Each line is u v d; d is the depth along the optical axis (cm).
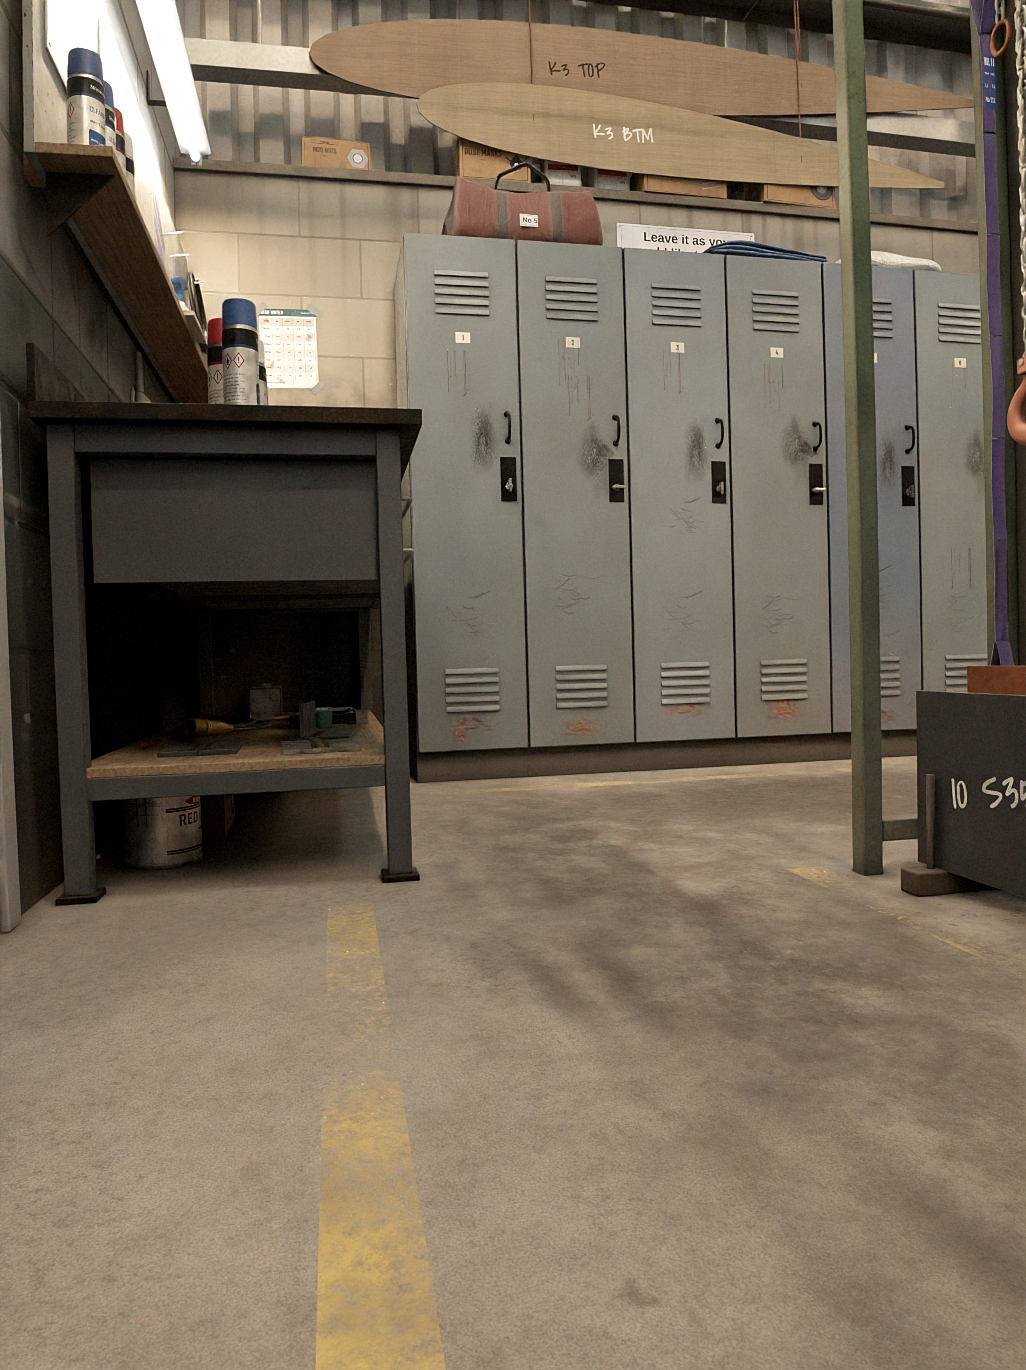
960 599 336.6
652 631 312.7
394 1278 58.5
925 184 377.2
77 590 155.3
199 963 123.0
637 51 352.2
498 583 301.7
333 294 333.4
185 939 134.0
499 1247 61.5
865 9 384.4
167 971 119.9
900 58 399.5
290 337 330.6
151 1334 53.7
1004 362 164.3
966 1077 83.8
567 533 305.9
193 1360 51.6
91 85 158.3
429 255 294.5
